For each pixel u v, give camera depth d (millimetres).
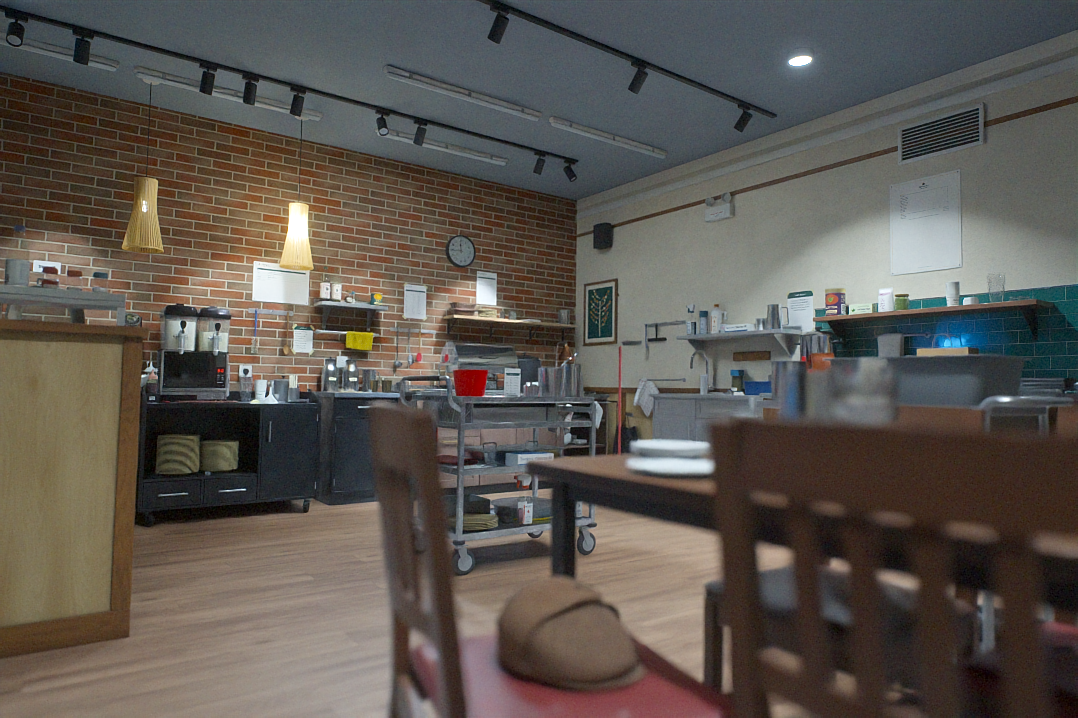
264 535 4067
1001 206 3971
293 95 4523
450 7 3590
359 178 5821
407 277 6045
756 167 5378
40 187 4524
